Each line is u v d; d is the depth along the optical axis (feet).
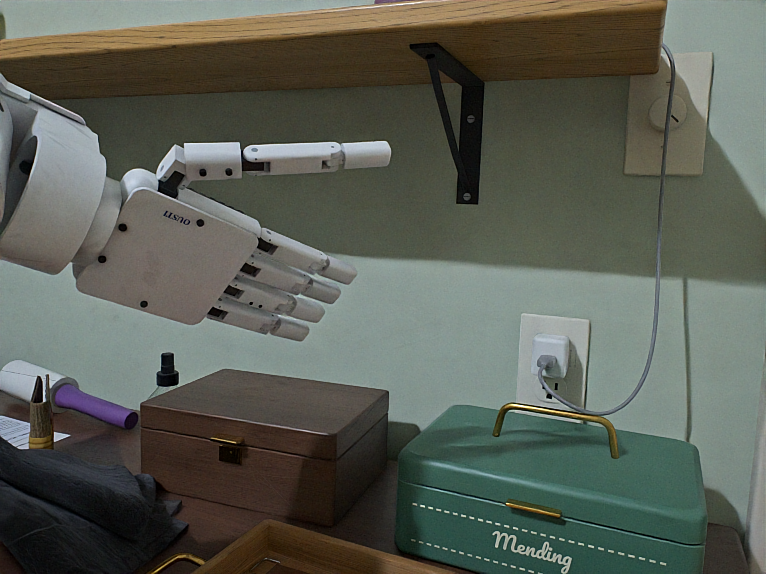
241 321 1.435
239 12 2.529
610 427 1.695
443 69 1.941
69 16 2.866
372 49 1.776
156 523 1.772
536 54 1.769
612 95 2.034
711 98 1.929
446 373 2.337
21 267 3.133
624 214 2.054
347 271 1.477
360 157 1.223
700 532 1.403
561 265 2.144
